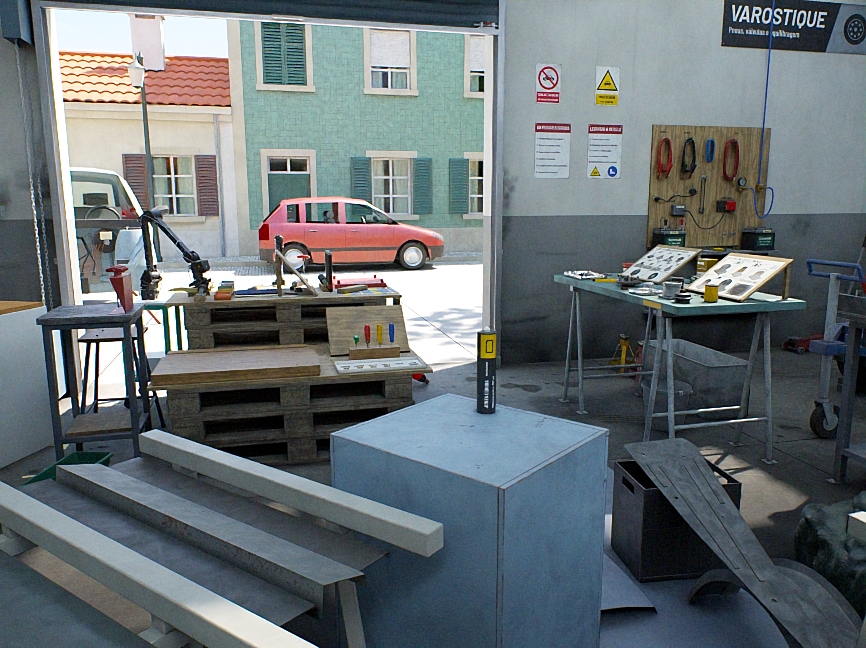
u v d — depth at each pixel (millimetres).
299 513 2942
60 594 1210
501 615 1360
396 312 4138
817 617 1843
